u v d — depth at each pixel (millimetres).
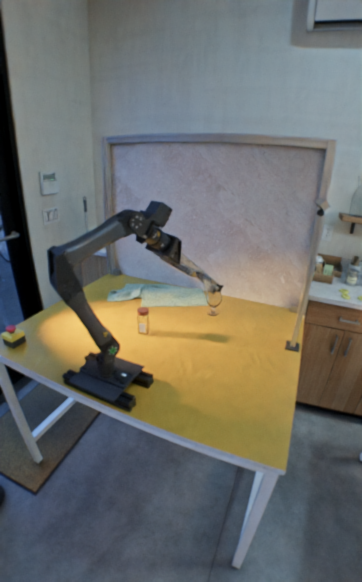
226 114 1778
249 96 1682
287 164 1225
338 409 1767
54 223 2015
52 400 1869
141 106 1943
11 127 1516
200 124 1862
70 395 925
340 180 1699
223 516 1249
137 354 1095
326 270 1693
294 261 1391
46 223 1934
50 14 1517
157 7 1624
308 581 996
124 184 1583
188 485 1395
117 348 863
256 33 1514
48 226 1965
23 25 1384
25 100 1534
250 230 1418
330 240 1867
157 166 1466
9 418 1684
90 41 1857
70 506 1243
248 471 1479
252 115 1726
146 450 1584
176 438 769
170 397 896
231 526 1205
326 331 1590
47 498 1265
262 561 1068
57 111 1783
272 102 1652
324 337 1609
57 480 1358
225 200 1405
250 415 835
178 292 1587
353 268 1686
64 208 2080
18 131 1548
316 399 1797
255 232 1412
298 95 1584
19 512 1185
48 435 1603
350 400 1709
